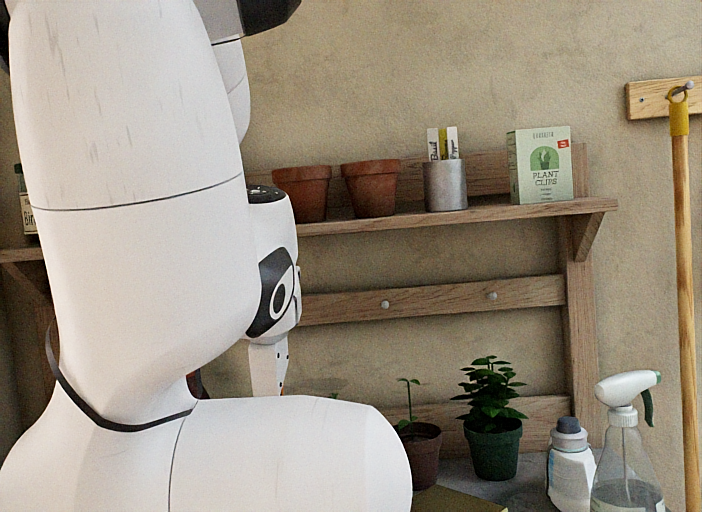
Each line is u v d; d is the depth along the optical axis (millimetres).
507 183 1107
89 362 347
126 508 373
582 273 1104
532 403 1143
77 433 360
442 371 1176
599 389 793
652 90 1103
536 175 1018
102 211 316
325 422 391
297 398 414
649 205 1138
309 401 411
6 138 1154
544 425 1146
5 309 1180
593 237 1044
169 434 393
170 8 318
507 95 1125
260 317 702
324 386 1184
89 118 305
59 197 319
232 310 355
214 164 336
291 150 1144
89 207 316
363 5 1117
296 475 369
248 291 366
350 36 1122
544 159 1018
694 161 1128
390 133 1137
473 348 1170
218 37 418
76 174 312
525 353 1169
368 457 377
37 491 383
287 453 375
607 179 1135
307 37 1124
